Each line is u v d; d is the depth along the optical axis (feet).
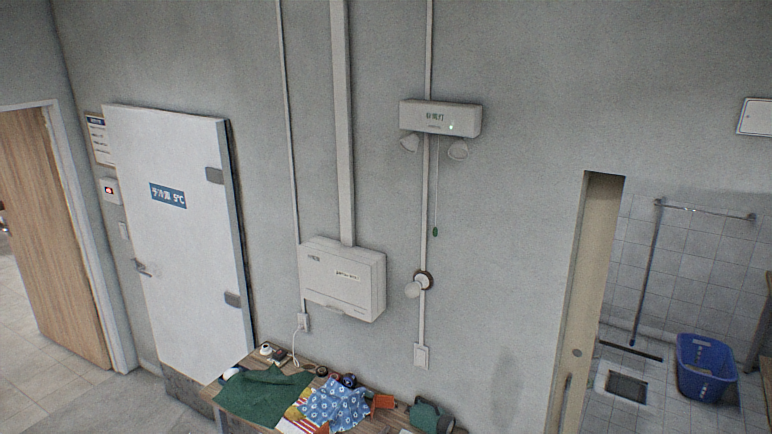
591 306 5.713
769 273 10.665
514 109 4.907
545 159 4.903
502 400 6.208
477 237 5.624
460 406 6.634
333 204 6.681
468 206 5.555
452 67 5.115
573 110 4.608
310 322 7.797
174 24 7.226
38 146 9.756
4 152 10.619
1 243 18.494
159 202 8.575
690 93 4.070
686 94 4.087
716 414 10.341
